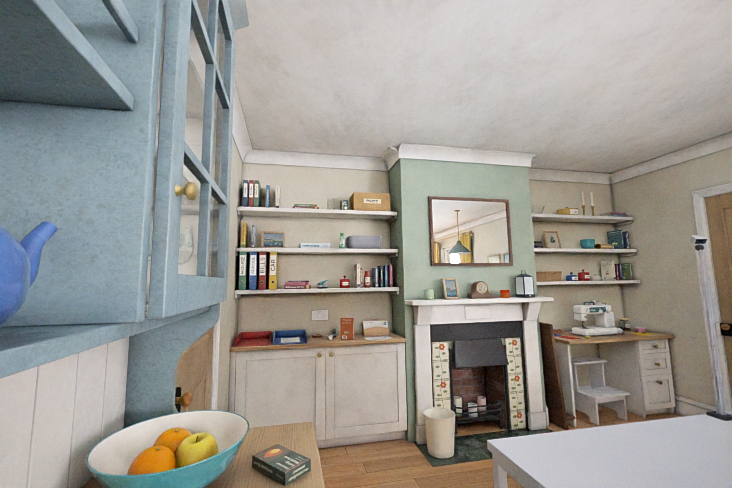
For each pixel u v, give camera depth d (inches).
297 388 101.73
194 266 34.64
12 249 10.48
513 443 42.67
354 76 76.92
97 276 15.96
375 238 117.66
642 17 60.78
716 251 115.20
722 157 113.88
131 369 32.40
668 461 37.96
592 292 144.42
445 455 96.12
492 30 63.41
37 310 15.29
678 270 126.37
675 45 68.21
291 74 75.86
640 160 134.23
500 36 64.99
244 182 110.68
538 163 135.99
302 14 58.99
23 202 15.67
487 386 125.58
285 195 121.30
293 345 101.51
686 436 43.89
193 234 34.98
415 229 115.25
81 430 25.18
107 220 16.32
